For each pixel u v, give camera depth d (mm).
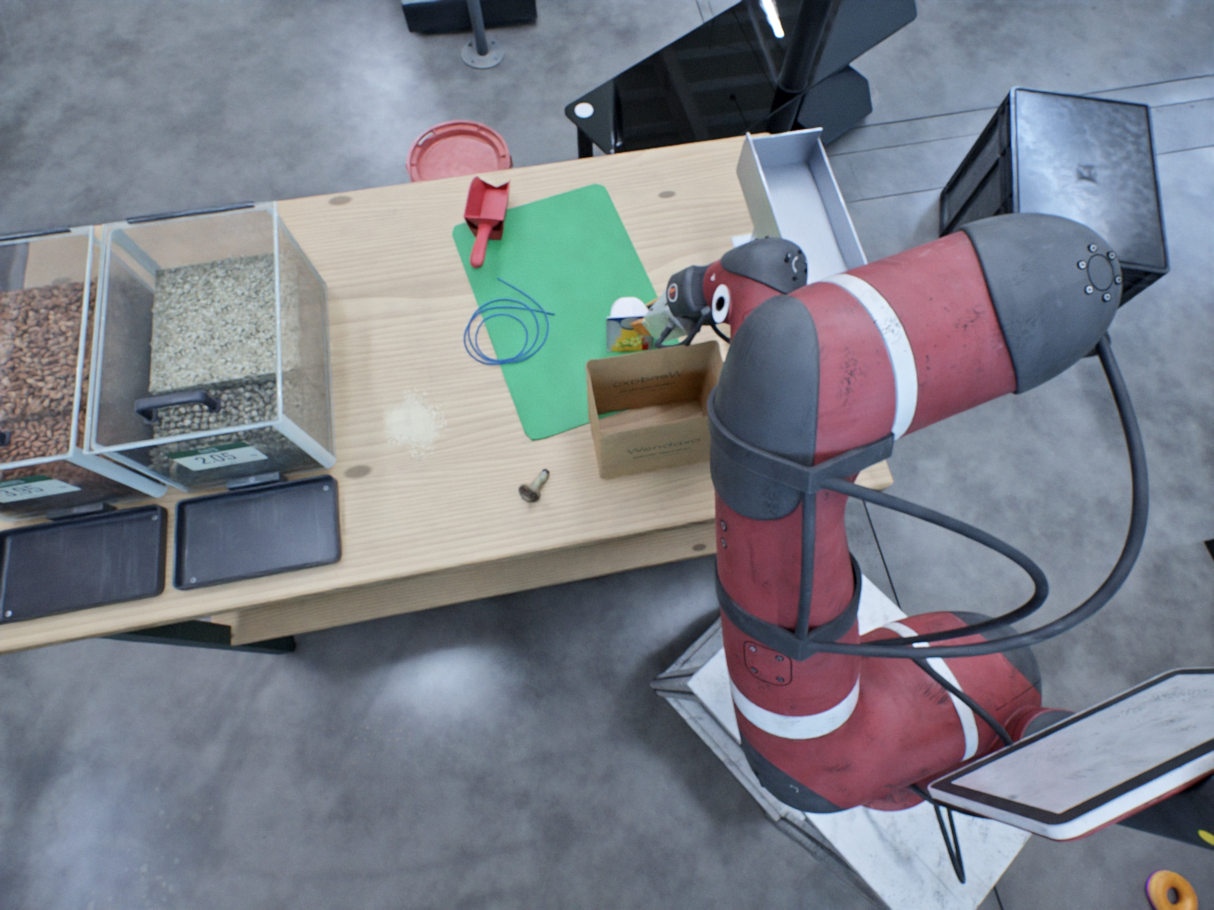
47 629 918
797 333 320
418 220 1165
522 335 1082
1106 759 430
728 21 1954
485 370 1065
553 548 970
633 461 949
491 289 1112
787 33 1940
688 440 908
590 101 1840
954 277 330
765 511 361
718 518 421
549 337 1082
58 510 945
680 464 1006
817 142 975
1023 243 333
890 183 2269
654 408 1045
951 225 2123
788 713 475
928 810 868
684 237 1160
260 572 927
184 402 787
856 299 328
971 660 567
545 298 1107
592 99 1843
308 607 1435
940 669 563
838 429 327
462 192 1187
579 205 1175
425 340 1082
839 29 1948
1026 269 327
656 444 898
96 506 948
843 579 403
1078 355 351
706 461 1014
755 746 536
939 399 336
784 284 735
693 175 1207
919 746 547
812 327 319
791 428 329
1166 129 2366
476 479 1000
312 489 988
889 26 1955
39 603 926
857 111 2292
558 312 1098
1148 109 1825
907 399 327
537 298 1107
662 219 1172
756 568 396
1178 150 2333
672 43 1921
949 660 567
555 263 1132
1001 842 856
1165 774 378
